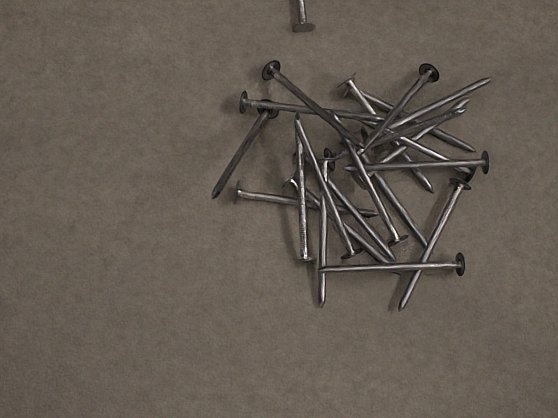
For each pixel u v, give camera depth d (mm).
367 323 386
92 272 380
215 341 379
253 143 398
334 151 401
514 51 418
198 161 394
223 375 376
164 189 390
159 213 388
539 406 386
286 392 377
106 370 373
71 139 391
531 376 388
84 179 388
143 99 398
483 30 419
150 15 406
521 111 412
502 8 422
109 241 384
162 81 400
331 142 401
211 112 399
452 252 396
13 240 380
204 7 409
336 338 384
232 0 411
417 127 377
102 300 378
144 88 399
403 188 400
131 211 387
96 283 380
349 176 399
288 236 391
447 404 382
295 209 394
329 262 390
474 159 394
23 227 382
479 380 386
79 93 396
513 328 392
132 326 377
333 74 408
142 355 375
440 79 412
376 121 379
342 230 384
